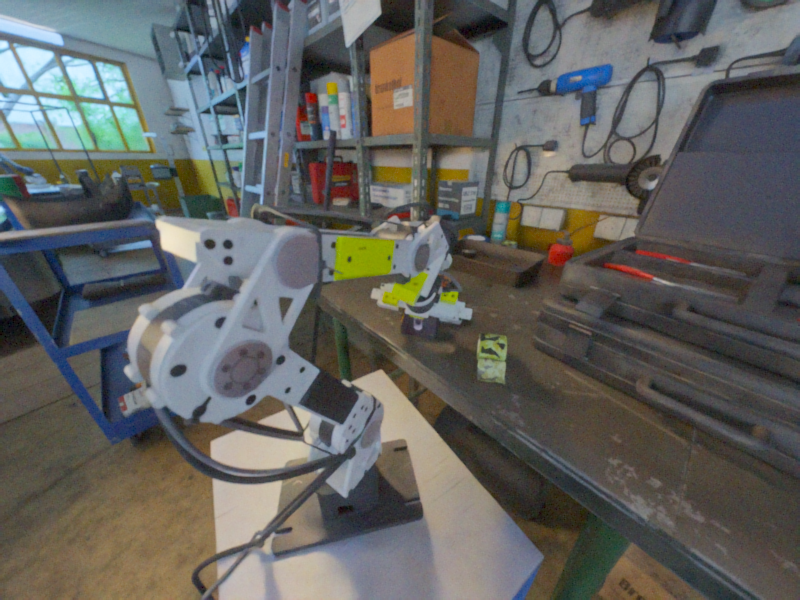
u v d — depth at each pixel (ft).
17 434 4.681
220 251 0.555
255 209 0.835
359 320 2.339
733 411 1.271
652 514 1.073
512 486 3.409
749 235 1.913
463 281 3.091
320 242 0.710
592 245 3.760
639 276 1.795
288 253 0.646
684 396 1.394
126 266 11.831
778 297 1.365
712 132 2.156
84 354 6.571
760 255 1.866
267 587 1.124
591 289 1.678
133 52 19.091
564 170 3.583
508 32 3.588
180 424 4.873
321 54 4.968
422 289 1.360
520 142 3.995
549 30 3.378
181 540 3.400
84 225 2.999
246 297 0.600
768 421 1.197
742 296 1.557
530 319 2.368
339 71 5.704
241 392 0.637
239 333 0.608
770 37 2.322
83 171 3.362
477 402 1.563
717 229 2.026
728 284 1.623
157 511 3.677
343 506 1.357
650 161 2.887
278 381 0.758
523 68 3.696
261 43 4.946
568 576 1.610
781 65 2.322
